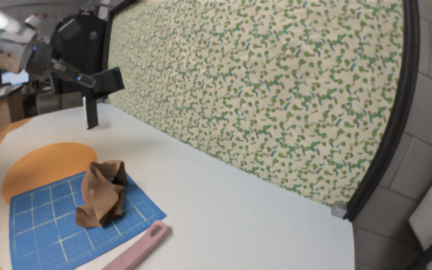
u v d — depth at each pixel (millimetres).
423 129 238
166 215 241
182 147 482
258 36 304
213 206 284
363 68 208
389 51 166
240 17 310
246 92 354
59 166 264
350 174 264
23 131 324
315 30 238
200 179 355
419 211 186
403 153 298
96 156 346
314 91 275
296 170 332
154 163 379
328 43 233
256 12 288
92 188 185
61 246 117
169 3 406
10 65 98
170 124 526
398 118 169
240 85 358
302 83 284
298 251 200
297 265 175
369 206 389
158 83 514
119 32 614
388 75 181
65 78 221
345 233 225
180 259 174
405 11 105
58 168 257
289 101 308
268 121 343
